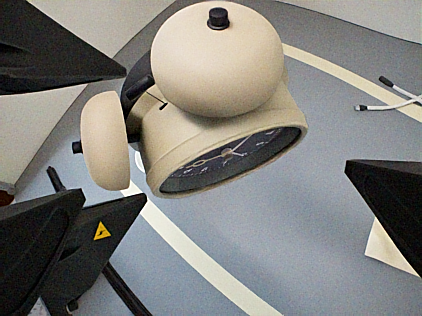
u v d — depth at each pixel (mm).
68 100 606
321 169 352
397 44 391
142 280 364
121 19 586
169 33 56
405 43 387
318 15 480
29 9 60
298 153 372
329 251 304
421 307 240
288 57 451
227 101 59
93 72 82
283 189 358
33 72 62
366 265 278
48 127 593
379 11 381
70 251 77
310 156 365
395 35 396
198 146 77
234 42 54
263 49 55
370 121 354
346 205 320
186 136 79
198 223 376
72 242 79
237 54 54
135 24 634
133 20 619
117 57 635
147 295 351
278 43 60
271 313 292
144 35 639
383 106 348
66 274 74
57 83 77
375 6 378
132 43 641
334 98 389
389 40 400
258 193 367
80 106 599
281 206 350
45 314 66
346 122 367
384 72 377
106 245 92
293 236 328
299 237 325
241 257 338
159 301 342
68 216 59
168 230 386
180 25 56
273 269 318
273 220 345
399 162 53
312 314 275
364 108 356
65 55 71
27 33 60
